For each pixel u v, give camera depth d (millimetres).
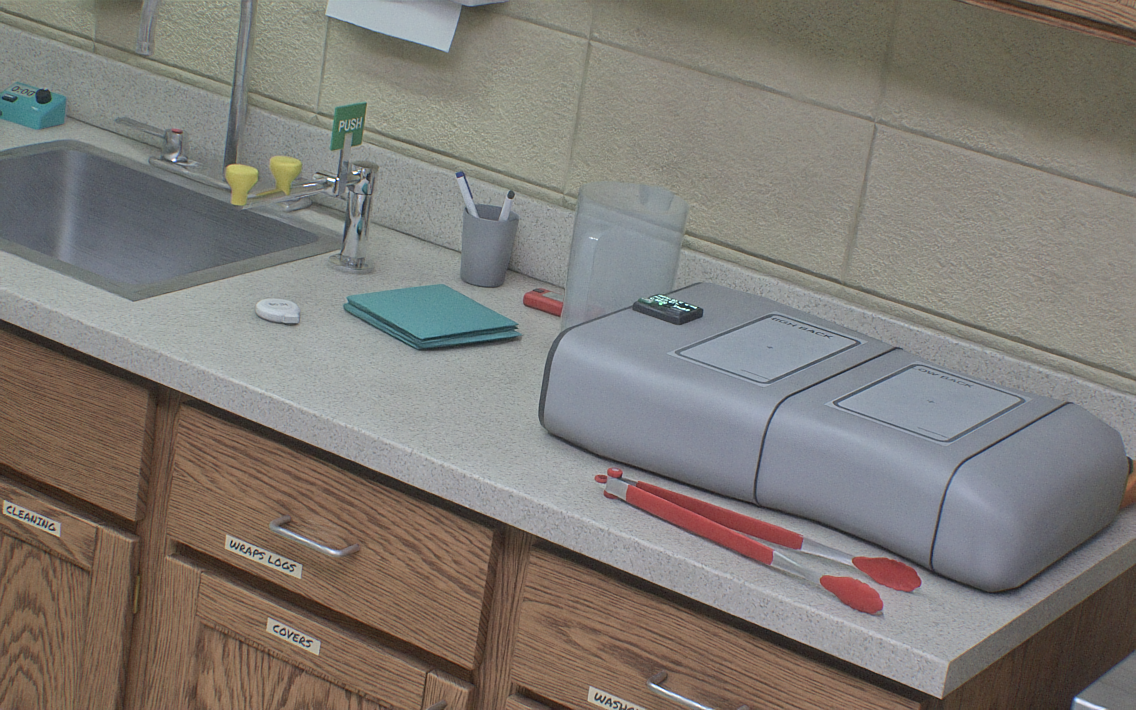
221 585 2940
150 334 2929
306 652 2889
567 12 3272
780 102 3131
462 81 3380
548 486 2680
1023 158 2974
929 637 2466
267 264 3231
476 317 3097
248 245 3451
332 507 2828
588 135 3290
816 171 3123
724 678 2591
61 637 3110
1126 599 2865
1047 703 2735
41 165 3553
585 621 2671
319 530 2845
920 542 2595
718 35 3160
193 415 2914
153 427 2972
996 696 2583
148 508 3008
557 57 3293
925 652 2432
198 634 2978
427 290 3166
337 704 2890
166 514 2995
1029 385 3001
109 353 2928
